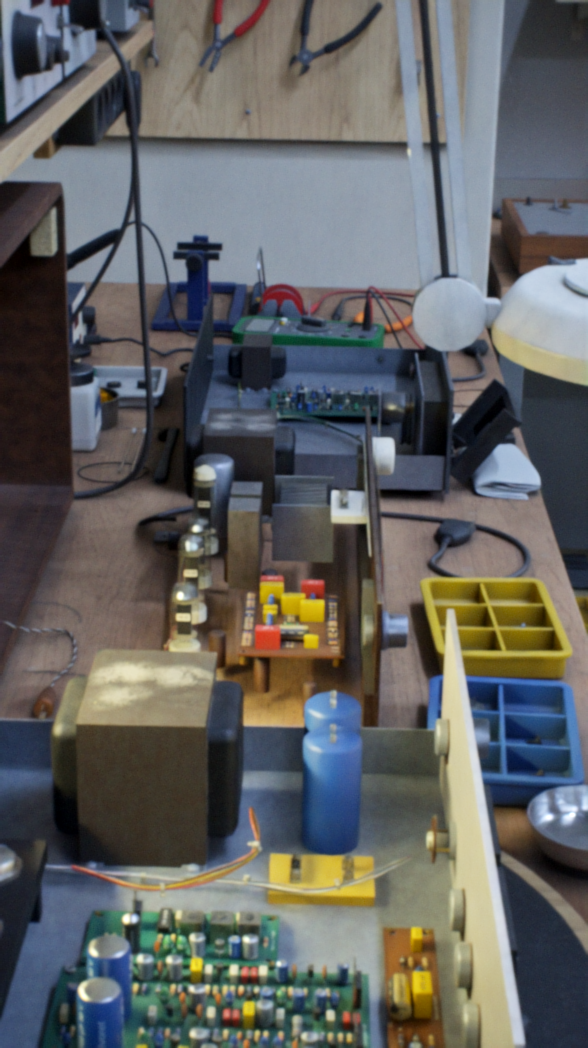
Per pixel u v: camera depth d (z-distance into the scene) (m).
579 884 1.107
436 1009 0.888
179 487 1.797
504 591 1.515
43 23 1.249
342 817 1.027
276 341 2.210
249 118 2.577
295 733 1.120
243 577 1.426
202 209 2.648
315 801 1.026
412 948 0.933
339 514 1.418
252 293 2.614
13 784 1.109
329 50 2.502
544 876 1.115
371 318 2.252
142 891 0.996
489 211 2.641
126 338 2.237
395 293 2.618
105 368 2.145
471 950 0.874
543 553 1.640
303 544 1.483
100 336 2.235
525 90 3.210
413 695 1.354
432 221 2.647
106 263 2.051
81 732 0.990
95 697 1.020
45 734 1.124
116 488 1.760
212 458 1.531
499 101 3.218
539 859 1.134
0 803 1.087
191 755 0.994
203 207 2.647
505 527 1.703
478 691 1.328
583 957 0.970
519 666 1.378
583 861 1.096
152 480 1.816
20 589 1.477
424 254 1.006
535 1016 0.920
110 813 1.008
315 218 2.649
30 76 1.302
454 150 0.985
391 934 0.949
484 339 2.382
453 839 0.982
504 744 1.233
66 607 1.503
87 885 1.001
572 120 3.227
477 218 2.644
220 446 1.560
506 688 1.325
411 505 1.758
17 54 1.226
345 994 0.890
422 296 1.011
